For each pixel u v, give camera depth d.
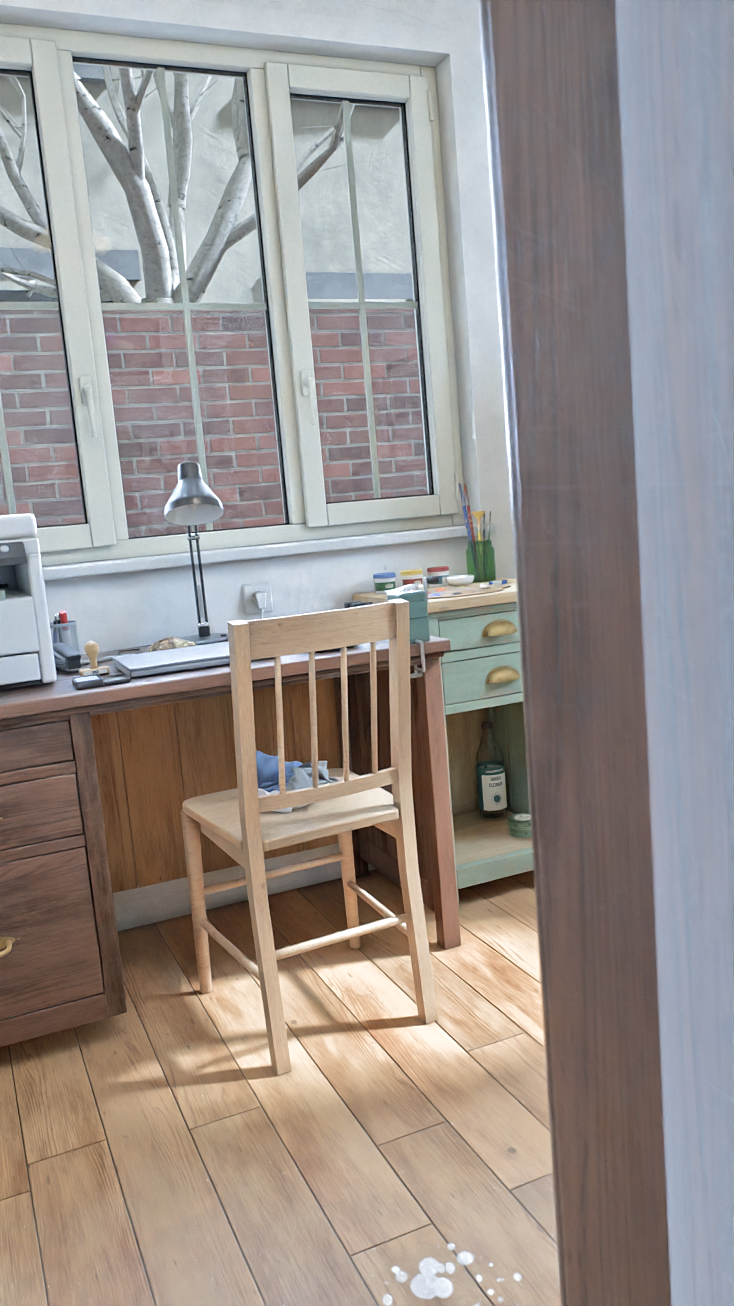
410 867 2.048
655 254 0.209
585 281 0.231
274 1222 1.525
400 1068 1.913
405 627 1.940
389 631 1.928
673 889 0.232
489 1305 1.335
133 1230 1.537
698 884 0.223
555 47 0.230
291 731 2.805
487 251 2.914
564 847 0.272
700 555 0.209
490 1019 2.060
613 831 0.250
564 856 0.272
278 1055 1.919
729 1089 0.223
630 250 0.216
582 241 0.230
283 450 2.839
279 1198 1.578
